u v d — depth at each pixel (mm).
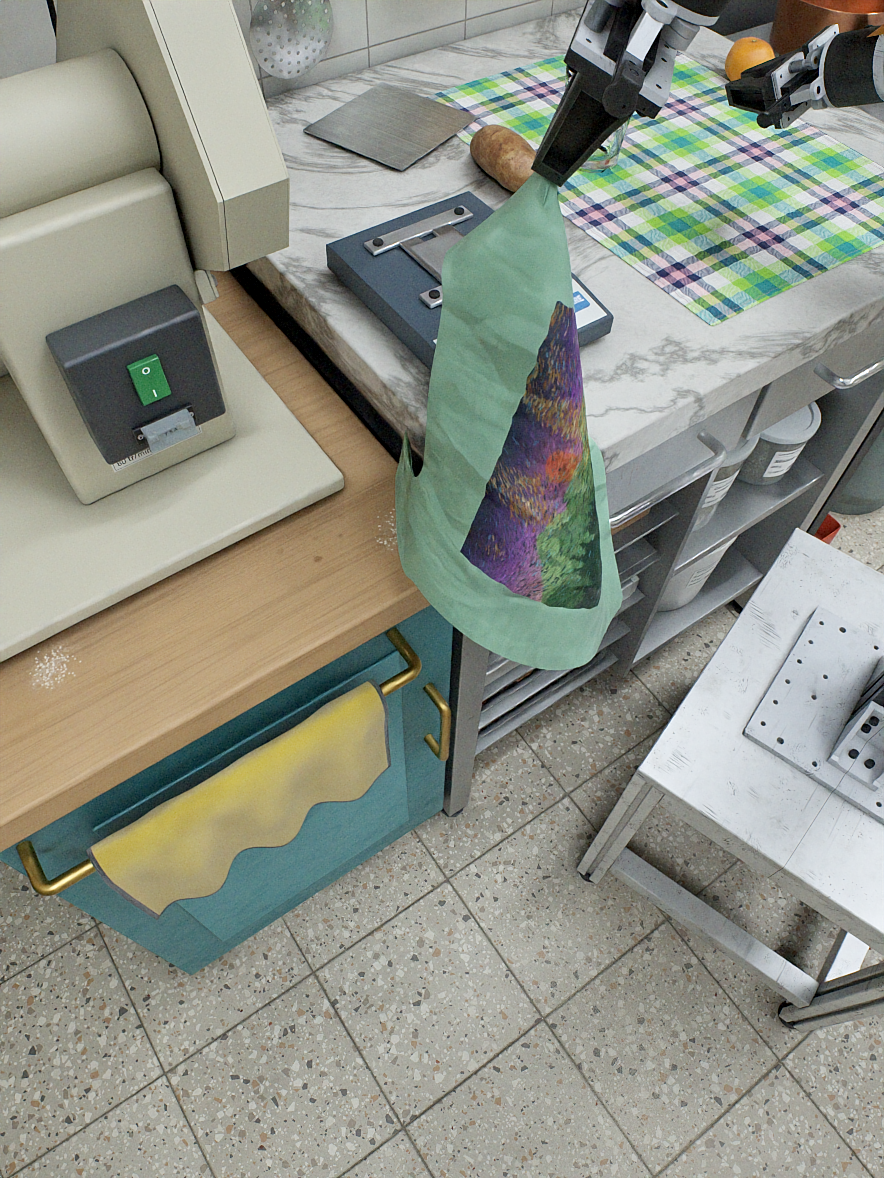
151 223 533
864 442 1223
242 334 843
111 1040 1183
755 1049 1187
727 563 1500
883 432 1516
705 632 1582
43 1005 1207
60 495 684
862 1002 996
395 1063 1175
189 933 1019
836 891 859
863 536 1716
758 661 1012
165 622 652
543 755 1441
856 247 809
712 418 811
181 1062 1171
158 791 699
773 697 974
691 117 946
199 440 697
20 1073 1156
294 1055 1178
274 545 695
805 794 918
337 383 887
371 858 1339
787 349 727
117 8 464
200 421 629
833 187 869
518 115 940
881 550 1696
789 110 657
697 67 1019
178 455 695
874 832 894
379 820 1128
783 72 646
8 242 488
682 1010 1217
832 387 951
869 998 959
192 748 686
